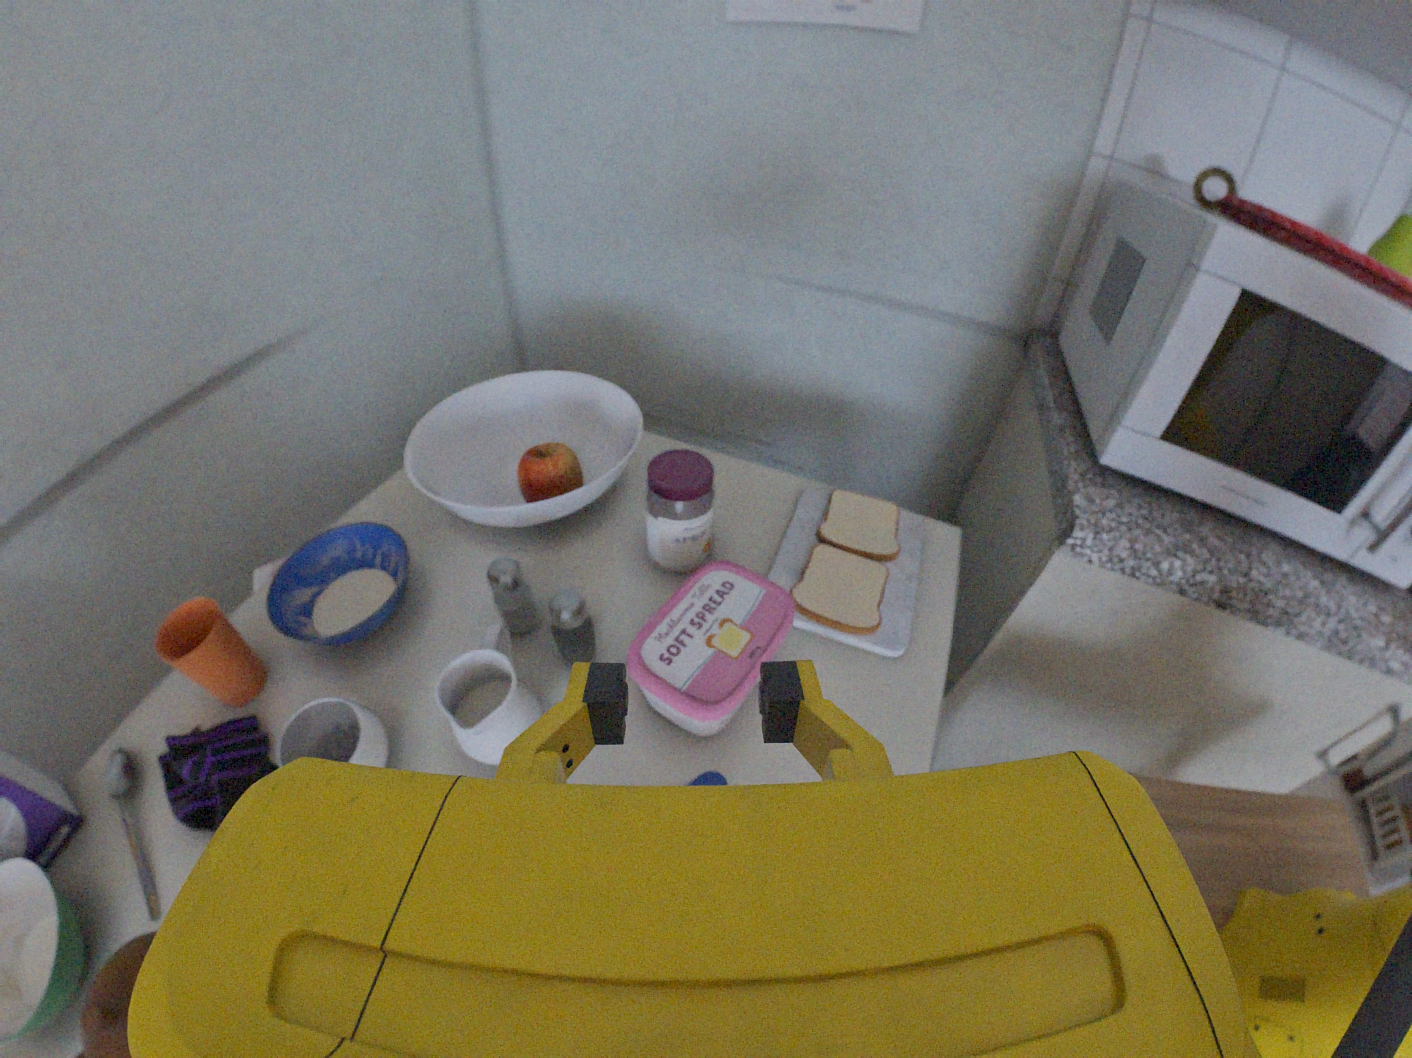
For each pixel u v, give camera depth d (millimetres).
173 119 439
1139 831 77
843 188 761
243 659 418
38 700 462
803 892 77
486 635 404
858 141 703
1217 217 310
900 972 66
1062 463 490
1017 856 78
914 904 73
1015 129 591
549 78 815
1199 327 339
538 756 112
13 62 240
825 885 78
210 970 54
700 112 768
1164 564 391
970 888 74
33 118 289
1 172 284
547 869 82
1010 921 68
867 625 501
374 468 1000
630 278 1041
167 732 394
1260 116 401
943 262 767
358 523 537
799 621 520
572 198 970
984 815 87
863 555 576
